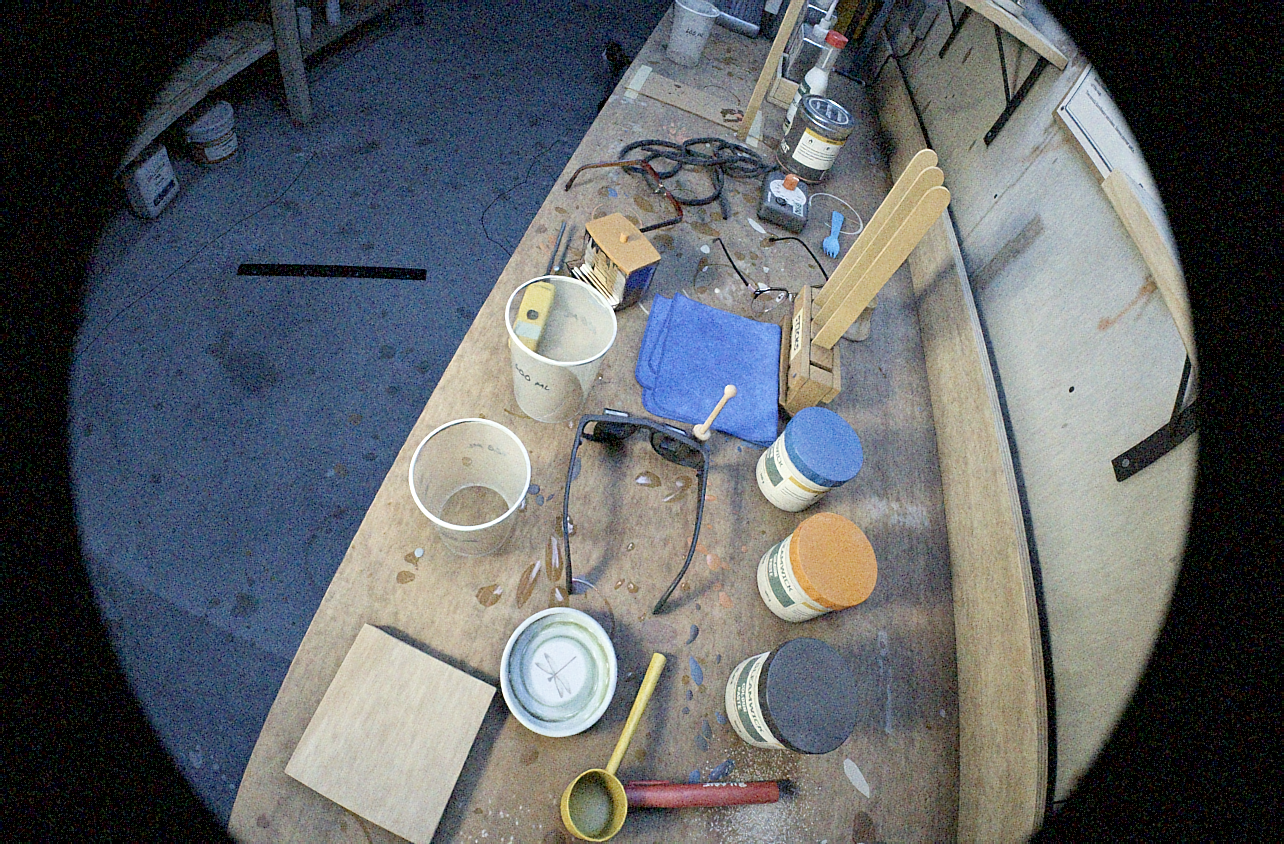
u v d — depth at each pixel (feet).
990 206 2.469
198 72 4.697
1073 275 1.799
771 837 1.254
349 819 1.057
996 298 2.251
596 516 1.617
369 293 5.419
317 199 5.954
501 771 1.200
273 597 3.710
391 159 6.650
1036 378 1.875
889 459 2.054
